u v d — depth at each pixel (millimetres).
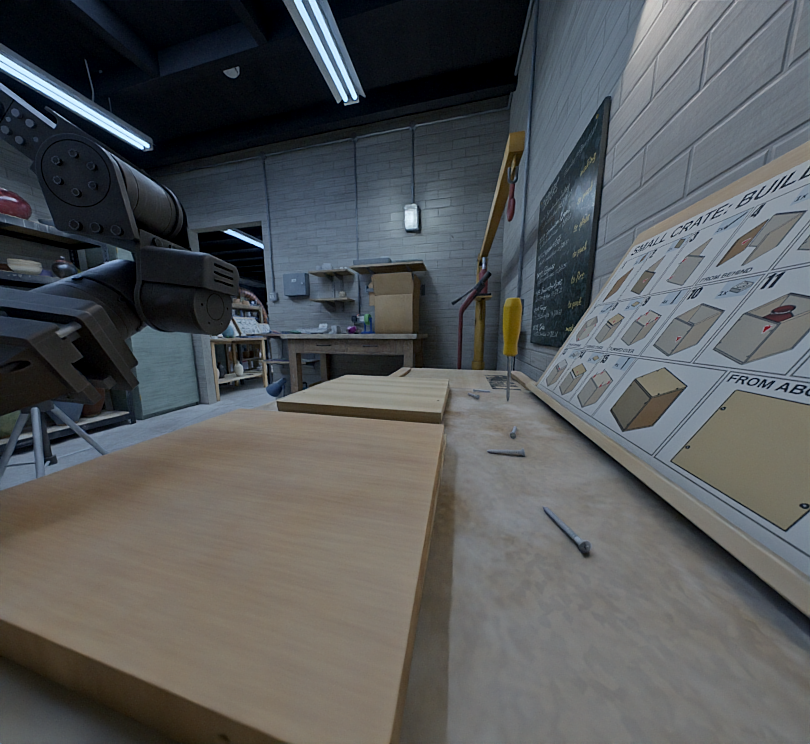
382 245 2353
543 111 1122
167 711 70
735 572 132
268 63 1727
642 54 497
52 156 189
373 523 128
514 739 78
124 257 2380
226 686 69
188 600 92
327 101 2012
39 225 1891
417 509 138
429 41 1599
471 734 79
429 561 139
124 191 199
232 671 72
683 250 311
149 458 195
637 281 370
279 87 1896
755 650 100
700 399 197
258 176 2542
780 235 207
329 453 203
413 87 1863
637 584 126
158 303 213
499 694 88
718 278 241
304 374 2749
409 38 1583
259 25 1412
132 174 209
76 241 2248
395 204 2273
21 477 1558
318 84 1874
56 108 1914
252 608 89
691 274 277
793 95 265
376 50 1650
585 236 672
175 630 82
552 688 89
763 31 294
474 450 270
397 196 2260
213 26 1518
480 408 419
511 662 96
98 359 180
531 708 85
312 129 2107
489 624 109
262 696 67
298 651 77
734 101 323
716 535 136
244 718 63
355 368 2597
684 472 181
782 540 125
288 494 151
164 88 1751
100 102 1856
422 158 2167
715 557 141
